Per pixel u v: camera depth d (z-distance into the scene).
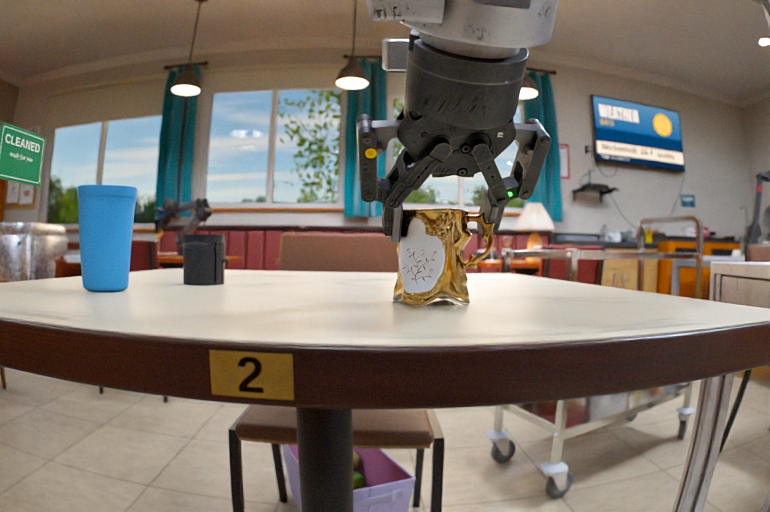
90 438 1.468
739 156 3.845
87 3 2.457
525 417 1.425
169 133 3.514
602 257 1.270
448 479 1.442
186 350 0.196
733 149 3.841
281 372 0.198
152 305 0.301
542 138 0.299
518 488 1.339
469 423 1.998
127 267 0.385
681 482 0.502
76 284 0.429
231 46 3.584
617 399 1.461
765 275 0.343
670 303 0.340
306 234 1.237
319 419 0.539
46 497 0.955
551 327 0.244
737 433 1.432
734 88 3.570
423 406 0.202
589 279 2.202
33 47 2.871
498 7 0.196
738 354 0.210
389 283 0.618
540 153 0.309
